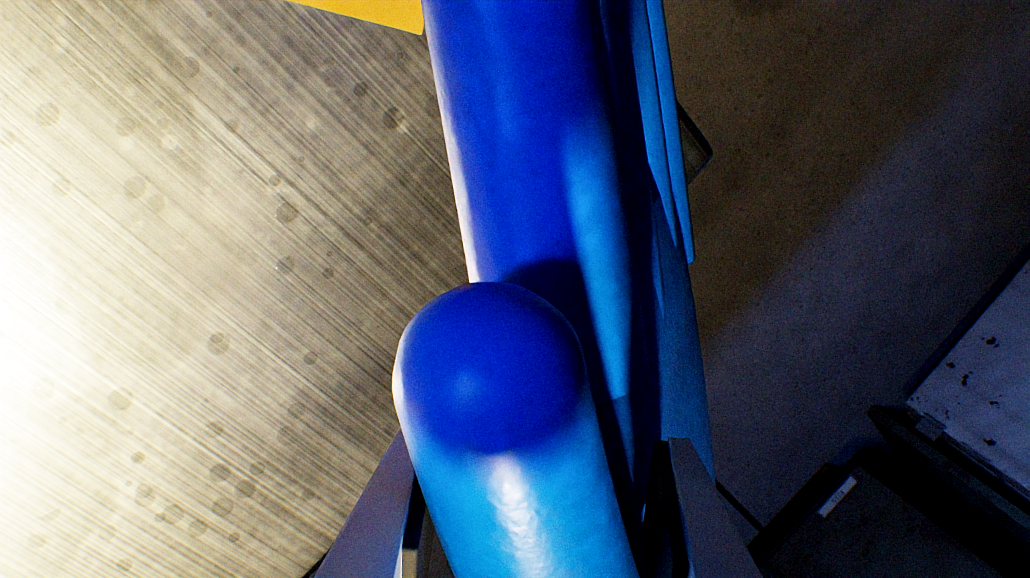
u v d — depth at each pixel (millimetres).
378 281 321
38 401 289
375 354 330
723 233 1559
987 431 1686
